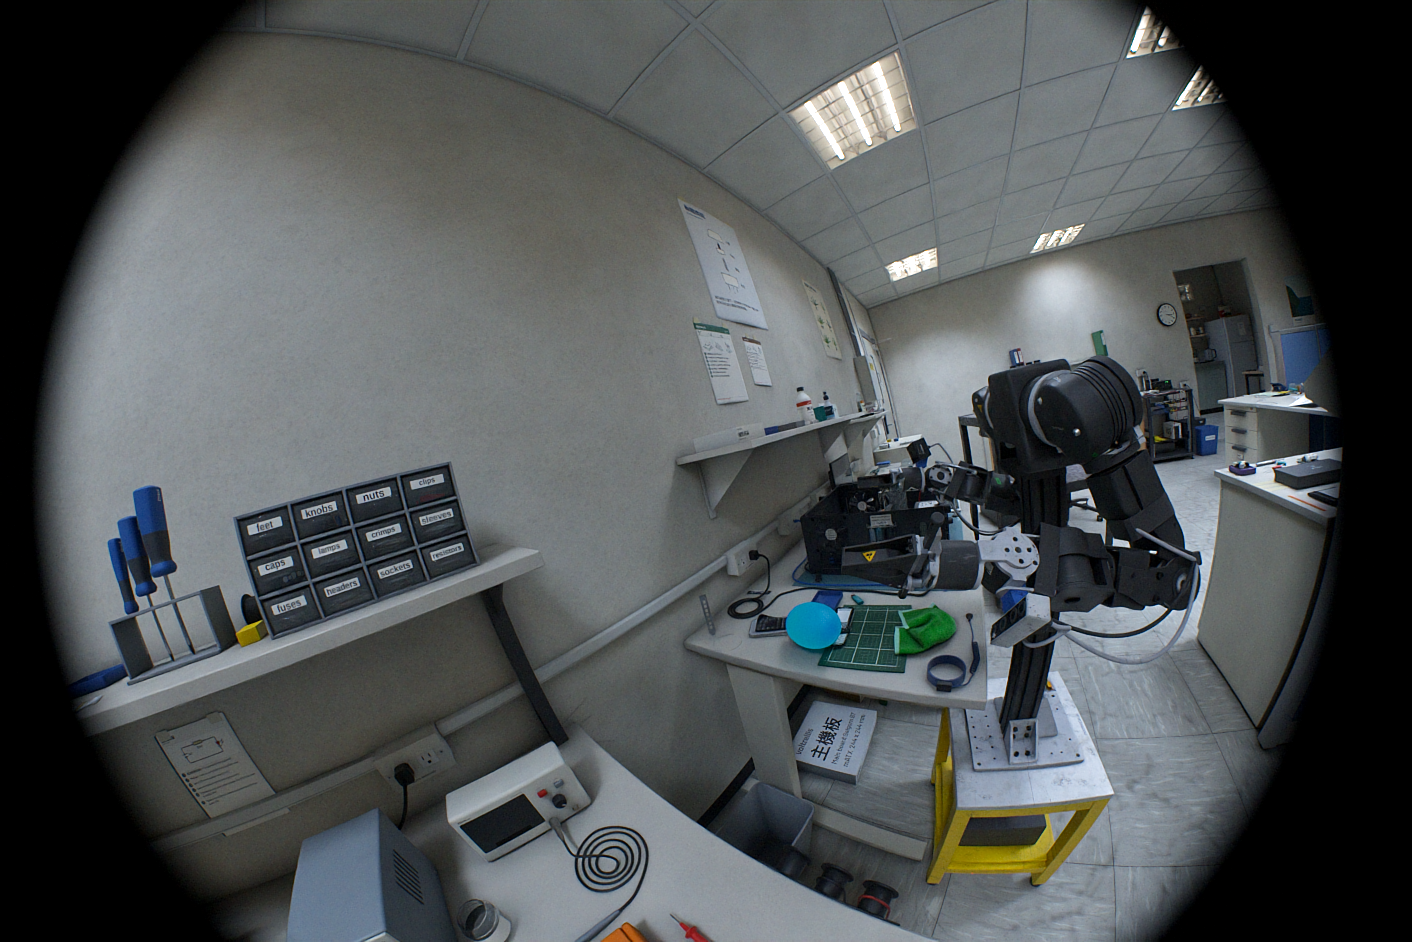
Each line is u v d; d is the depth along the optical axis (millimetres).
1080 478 970
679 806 711
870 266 2616
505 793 290
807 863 237
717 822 776
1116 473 182
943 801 507
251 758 150
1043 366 300
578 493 670
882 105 828
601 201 791
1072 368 2316
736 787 889
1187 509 862
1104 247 1584
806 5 413
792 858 238
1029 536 256
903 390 3904
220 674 96
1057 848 210
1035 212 1458
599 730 606
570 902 202
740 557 967
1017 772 323
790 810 619
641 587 753
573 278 708
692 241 1095
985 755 391
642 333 855
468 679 450
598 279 763
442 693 411
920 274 2861
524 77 559
